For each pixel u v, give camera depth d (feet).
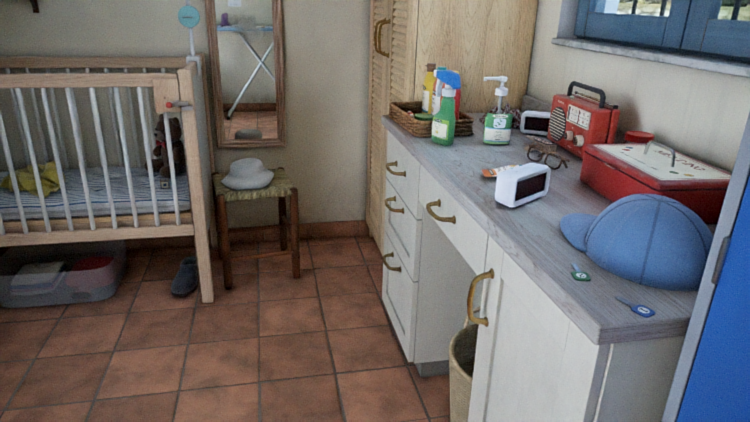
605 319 2.260
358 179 8.912
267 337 6.483
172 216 6.791
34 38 7.245
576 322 2.373
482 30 5.981
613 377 2.409
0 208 6.368
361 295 7.434
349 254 8.602
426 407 5.445
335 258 8.463
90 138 7.851
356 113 8.496
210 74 7.854
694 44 4.049
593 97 4.636
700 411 2.212
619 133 4.638
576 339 2.505
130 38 7.474
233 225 8.776
